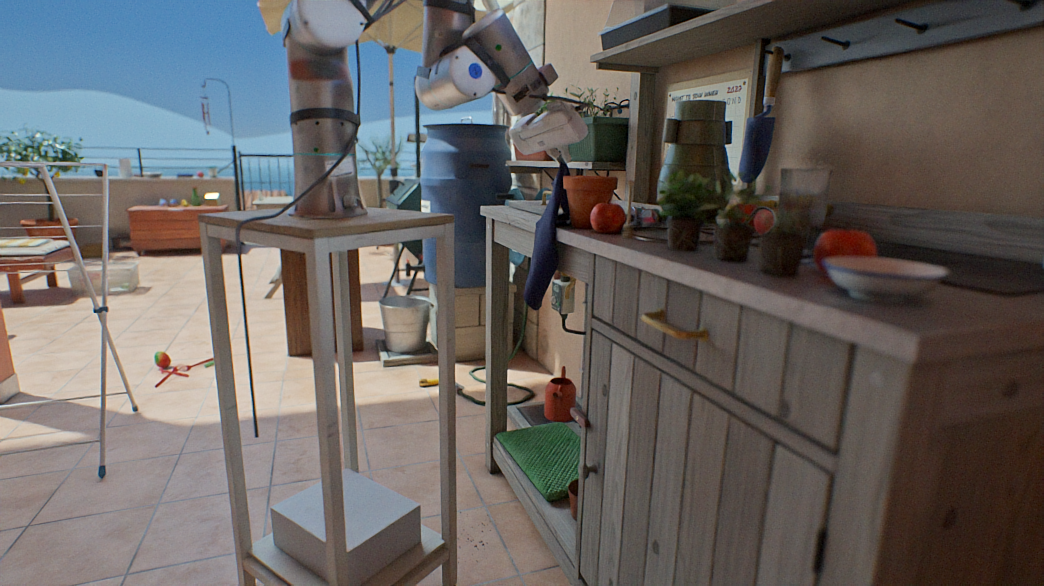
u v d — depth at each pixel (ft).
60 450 6.767
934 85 3.398
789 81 4.419
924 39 3.318
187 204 20.704
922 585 2.241
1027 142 2.984
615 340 3.475
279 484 6.120
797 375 2.142
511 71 3.697
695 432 2.767
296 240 3.179
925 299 2.073
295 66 3.540
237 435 4.154
